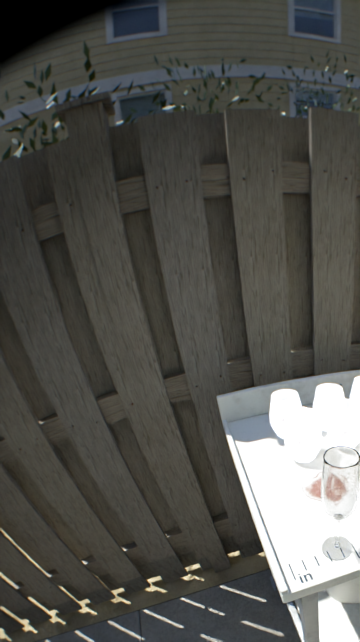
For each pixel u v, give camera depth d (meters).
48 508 1.019
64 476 0.915
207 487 1.301
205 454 1.180
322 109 0.385
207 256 0.632
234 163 0.459
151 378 0.824
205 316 0.760
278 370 0.983
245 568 1.666
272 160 0.478
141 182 0.425
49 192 0.350
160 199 0.470
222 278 0.733
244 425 0.886
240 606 1.523
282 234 0.651
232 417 0.892
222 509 1.427
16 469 0.846
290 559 0.585
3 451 0.749
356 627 1.146
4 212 0.305
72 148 0.274
